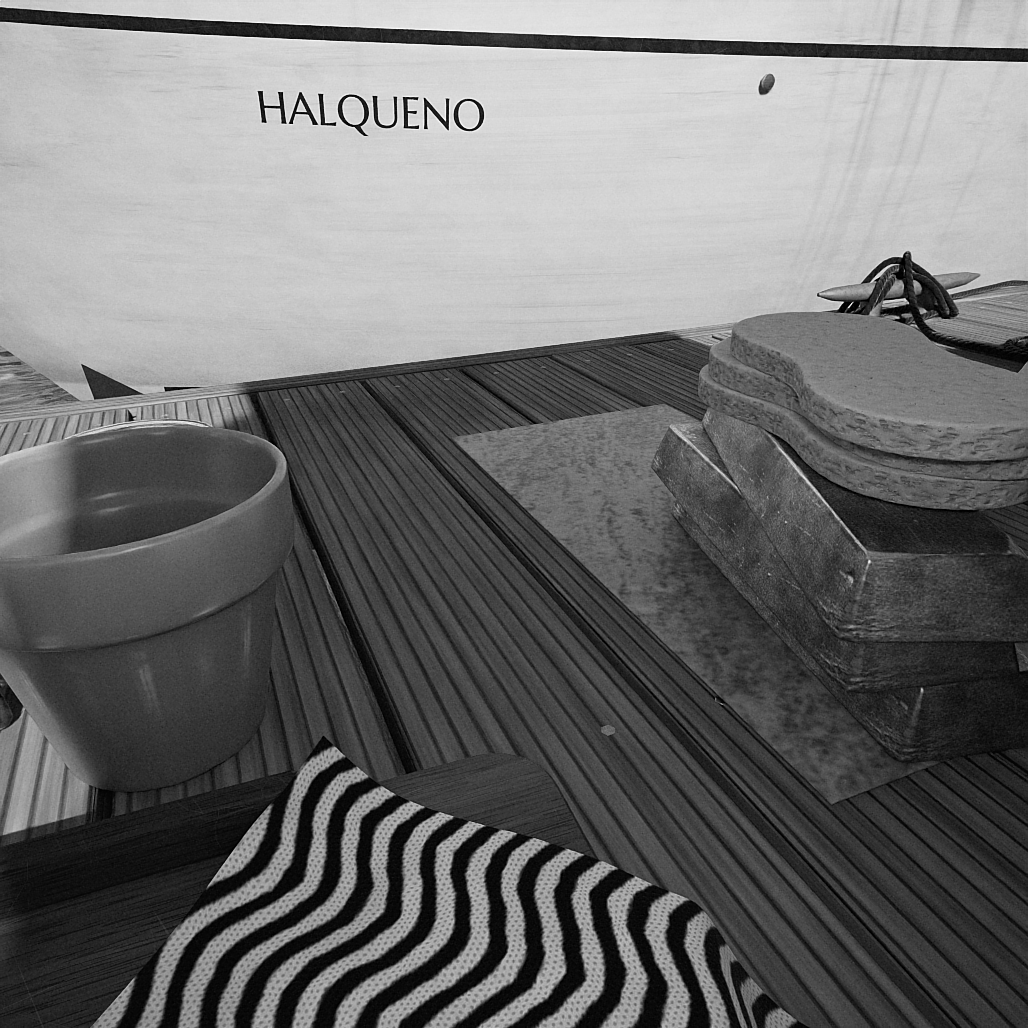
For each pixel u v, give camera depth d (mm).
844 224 1921
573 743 364
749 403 438
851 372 370
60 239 1952
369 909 248
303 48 1649
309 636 450
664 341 1094
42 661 293
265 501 313
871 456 347
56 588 269
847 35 1681
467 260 1927
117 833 253
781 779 343
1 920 250
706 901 289
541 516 582
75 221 1915
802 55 1688
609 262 1938
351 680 412
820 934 277
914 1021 250
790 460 394
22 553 358
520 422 785
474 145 1751
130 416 851
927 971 265
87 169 1828
